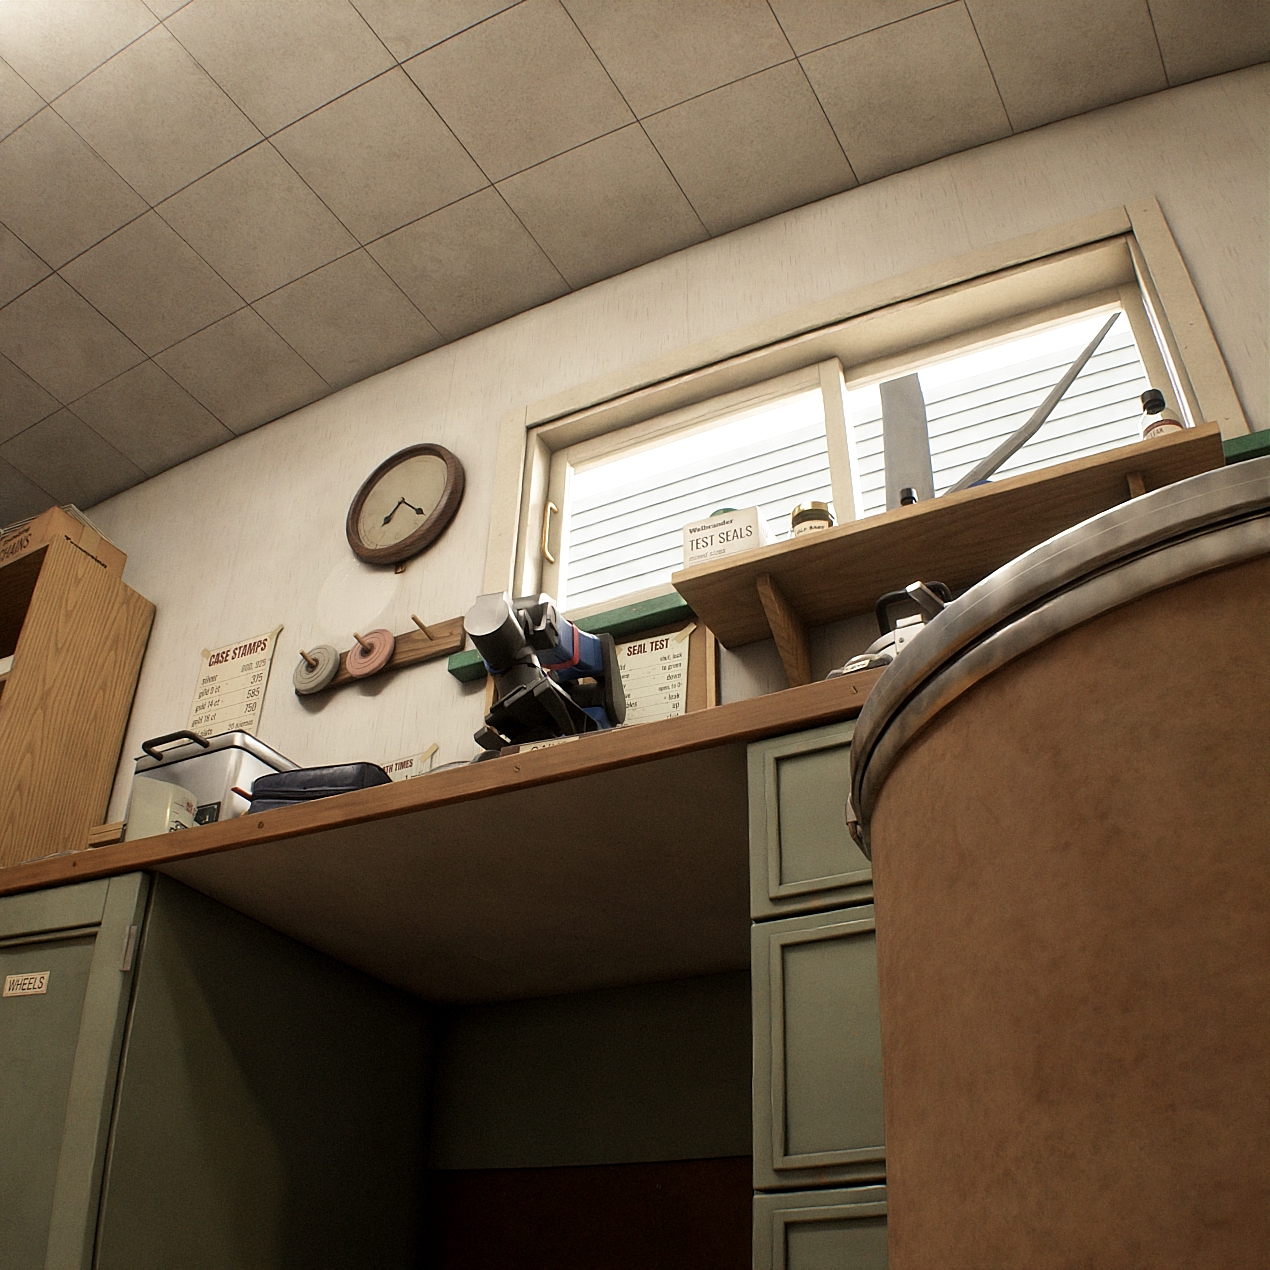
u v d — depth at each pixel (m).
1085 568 0.410
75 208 2.184
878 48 1.878
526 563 2.086
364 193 2.180
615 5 1.836
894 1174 0.446
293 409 2.693
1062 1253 0.328
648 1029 1.498
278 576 2.416
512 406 2.302
